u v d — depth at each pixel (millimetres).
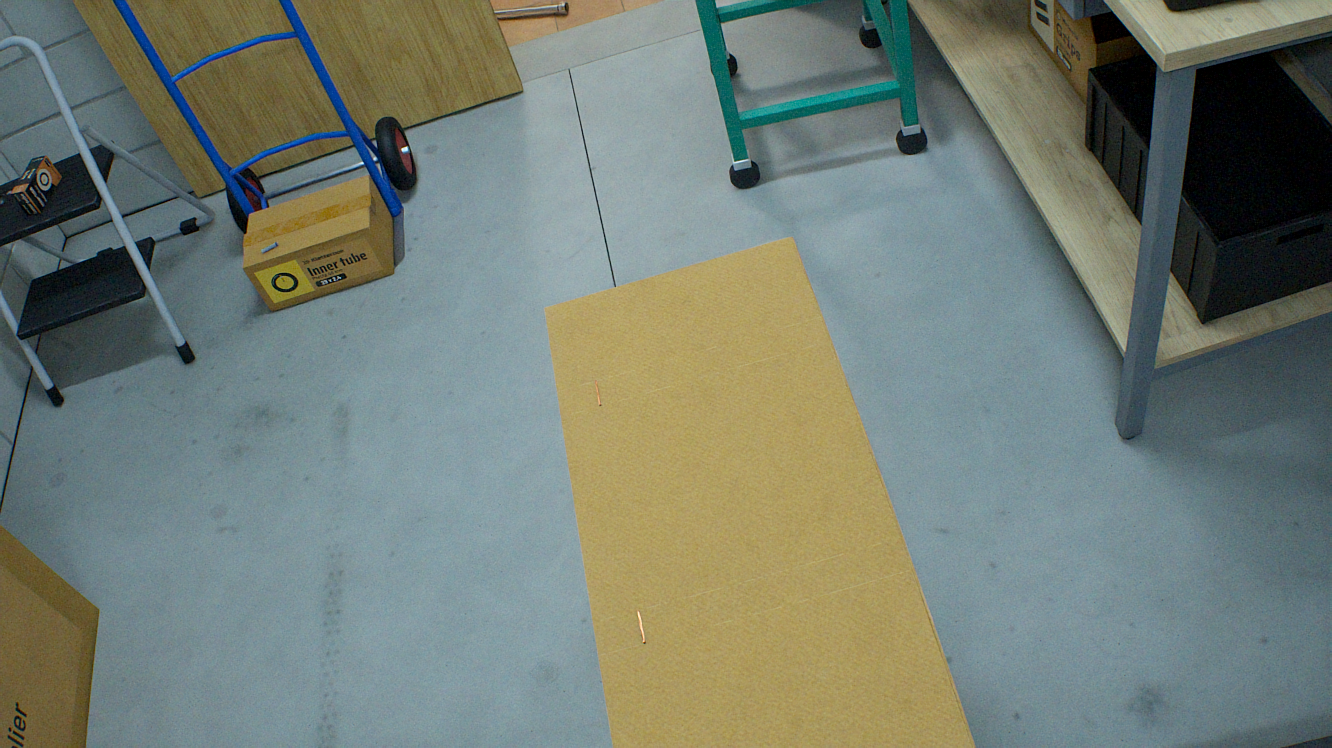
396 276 2736
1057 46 2295
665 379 1240
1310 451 1866
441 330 2581
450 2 2842
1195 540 1827
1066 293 2229
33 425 2728
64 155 3017
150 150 3066
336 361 2600
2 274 2842
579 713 1912
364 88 2987
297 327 2707
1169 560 1818
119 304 2598
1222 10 1326
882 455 2098
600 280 2561
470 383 2457
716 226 2584
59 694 2053
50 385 2717
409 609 2126
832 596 1030
